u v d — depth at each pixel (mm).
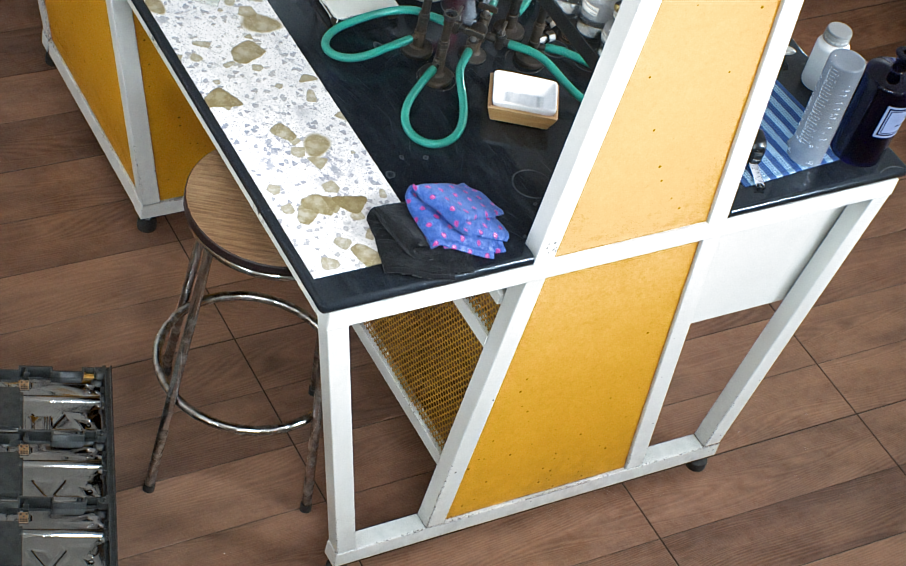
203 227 3414
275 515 3857
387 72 3547
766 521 4068
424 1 3520
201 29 3531
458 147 3443
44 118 4505
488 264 3258
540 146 3483
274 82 3469
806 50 5188
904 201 4840
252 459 3940
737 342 4408
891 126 3521
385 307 3201
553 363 3575
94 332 4094
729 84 3195
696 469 4120
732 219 3477
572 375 3636
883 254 4694
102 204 4353
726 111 3246
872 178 3588
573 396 3692
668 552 3967
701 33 3065
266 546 3802
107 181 4403
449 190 3274
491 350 3468
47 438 3718
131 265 4242
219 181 3500
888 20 5340
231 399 4036
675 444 4051
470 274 3242
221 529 3810
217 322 4174
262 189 3280
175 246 4304
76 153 4446
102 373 3813
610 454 3920
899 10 5379
